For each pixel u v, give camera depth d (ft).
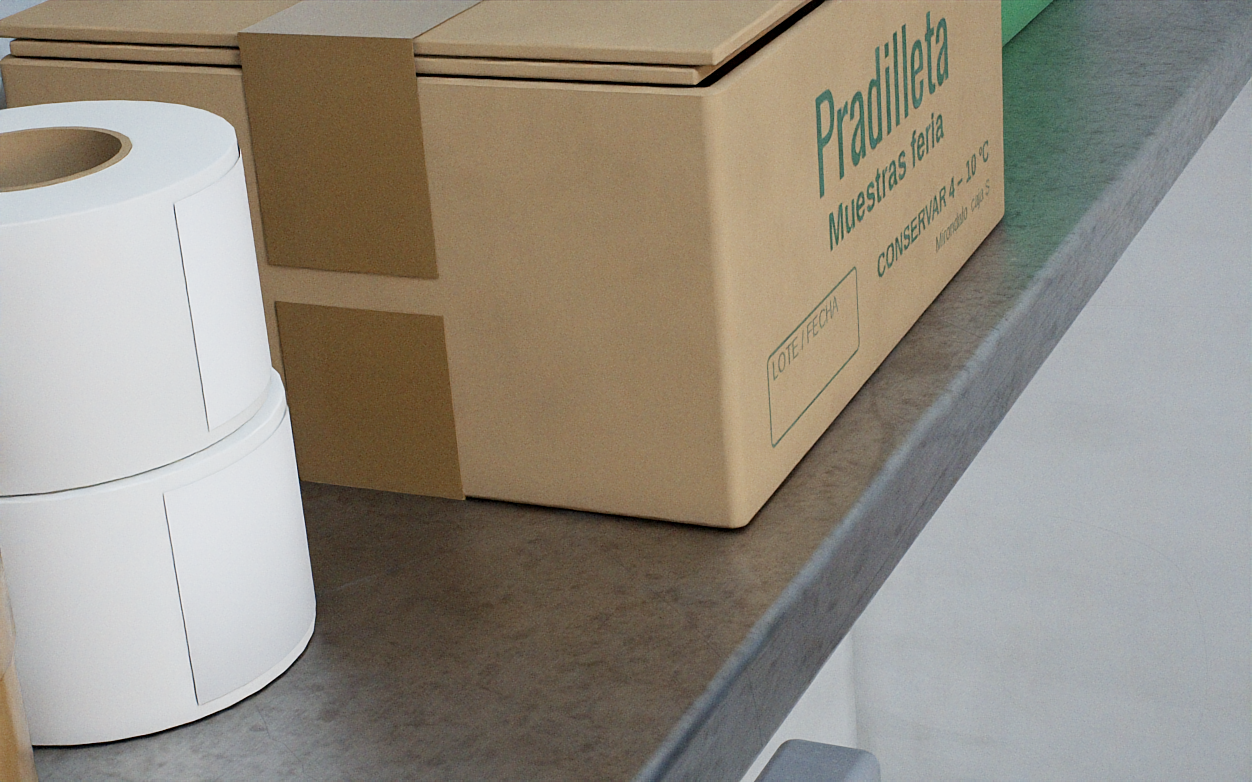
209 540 1.627
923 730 4.630
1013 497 4.354
